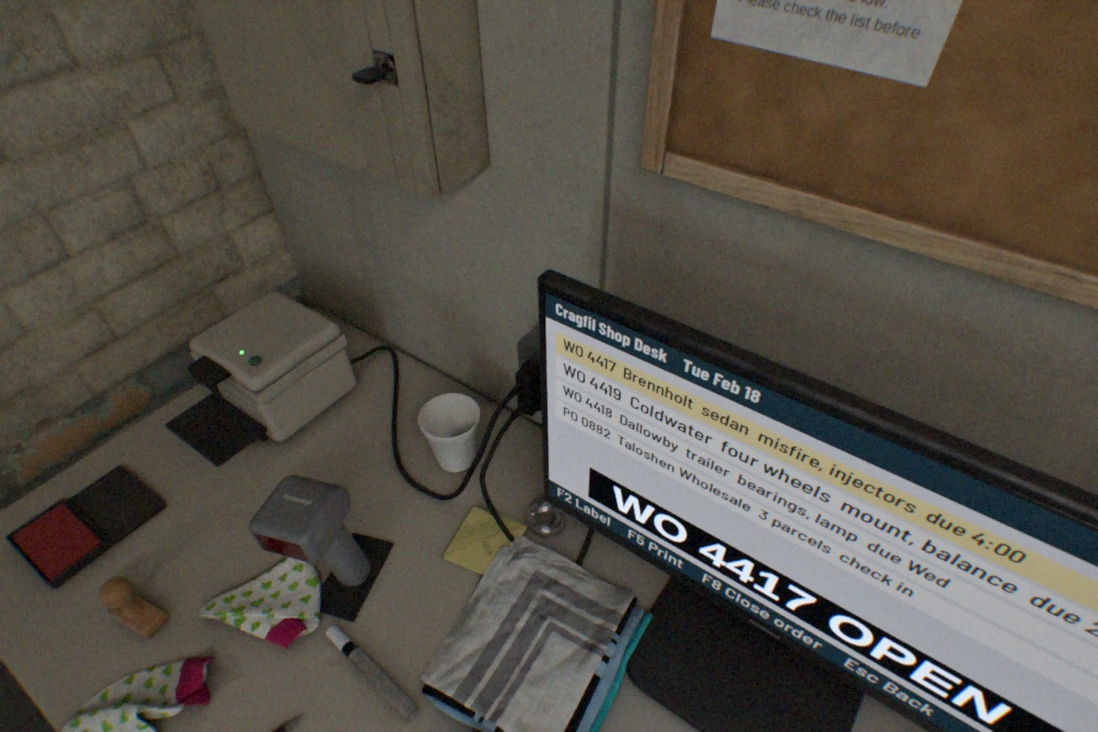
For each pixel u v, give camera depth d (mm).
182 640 720
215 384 834
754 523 524
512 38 584
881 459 410
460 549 784
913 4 382
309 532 597
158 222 909
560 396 582
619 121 568
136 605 718
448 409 873
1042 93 372
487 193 723
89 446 962
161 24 808
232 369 847
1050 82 367
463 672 674
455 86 603
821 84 439
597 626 705
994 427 527
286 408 891
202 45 857
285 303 940
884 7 392
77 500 852
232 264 1025
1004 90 381
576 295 493
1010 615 421
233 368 846
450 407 872
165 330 979
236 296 1056
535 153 647
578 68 561
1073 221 399
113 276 885
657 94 506
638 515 621
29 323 826
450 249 826
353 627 728
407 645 712
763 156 492
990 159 406
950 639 467
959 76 390
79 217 823
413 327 1000
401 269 923
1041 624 411
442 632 722
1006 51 370
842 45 417
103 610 747
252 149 973
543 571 752
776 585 555
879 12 395
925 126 416
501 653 687
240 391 876
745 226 555
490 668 676
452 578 768
